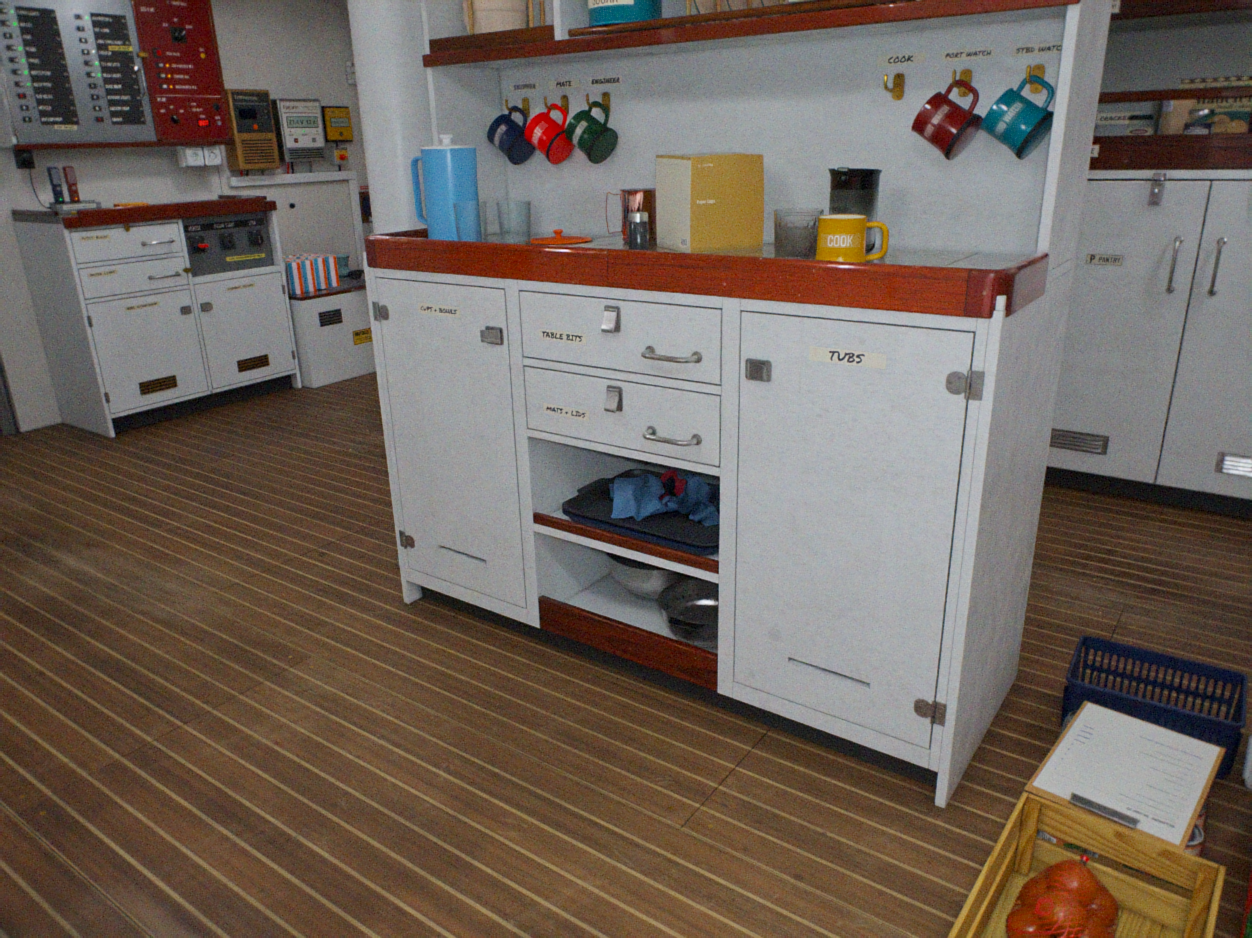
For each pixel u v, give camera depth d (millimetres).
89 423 3922
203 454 3597
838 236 1501
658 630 2042
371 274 2085
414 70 2154
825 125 1860
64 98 3700
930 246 1808
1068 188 1517
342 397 4357
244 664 2121
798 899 1426
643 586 2110
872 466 1497
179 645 2211
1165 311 2672
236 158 4424
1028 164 1664
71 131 3742
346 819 1623
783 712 1755
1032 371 1546
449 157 2015
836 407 1503
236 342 4227
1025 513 1727
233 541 2789
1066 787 1479
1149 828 1388
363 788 1700
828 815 1599
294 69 4686
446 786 1699
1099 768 1521
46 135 3671
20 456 3636
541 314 1820
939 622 1508
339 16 4842
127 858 1548
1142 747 1569
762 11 1658
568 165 2262
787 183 1943
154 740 1859
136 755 1812
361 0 2082
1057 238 1517
